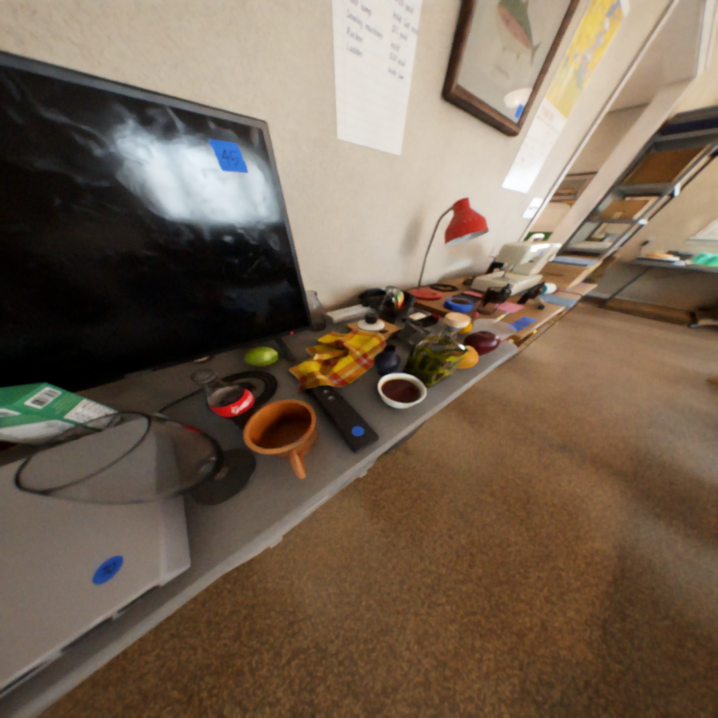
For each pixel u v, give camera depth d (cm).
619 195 196.8
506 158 78.4
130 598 15.2
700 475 86.3
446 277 115.6
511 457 90.6
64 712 41.9
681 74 119.1
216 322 37.1
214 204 26.3
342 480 26.3
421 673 46.7
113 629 16.3
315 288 68.8
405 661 47.9
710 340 193.4
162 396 37.2
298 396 38.2
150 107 19.3
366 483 80.0
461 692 44.9
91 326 27.6
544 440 98.2
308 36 33.4
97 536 18.0
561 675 46.9
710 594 58.1
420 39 41.4
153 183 22.4
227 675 45.8
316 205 51.5
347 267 70.5
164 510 20.2
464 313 73.6
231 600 54.7
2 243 19.7
